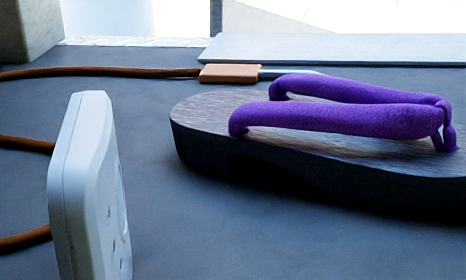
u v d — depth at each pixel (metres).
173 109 0.536
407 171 0.433
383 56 0.688
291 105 0.465
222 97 0.548
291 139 0.475
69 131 0.338
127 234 0.386
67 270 0.309
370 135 0.451
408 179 0.431
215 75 0.664
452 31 2.678
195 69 0.680
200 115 0.519
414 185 0.431
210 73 0.667
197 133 0.498
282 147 0.465
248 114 0.471
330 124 0.454
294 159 0.464
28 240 0.433
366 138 0.474
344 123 0.451
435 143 0.452
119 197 0.360
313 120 0.457
